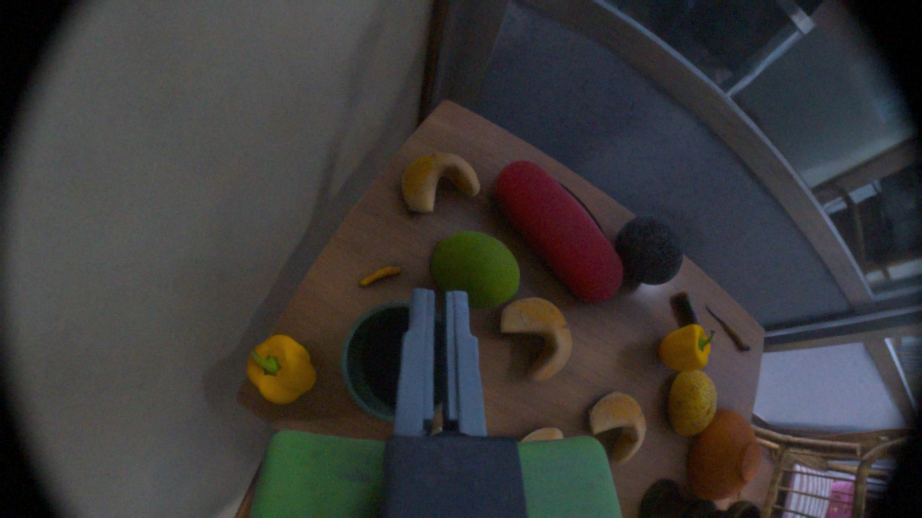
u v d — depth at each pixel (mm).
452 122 316
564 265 262
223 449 329
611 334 286
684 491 255
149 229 121
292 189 252
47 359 73
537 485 74
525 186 265
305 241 331
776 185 272
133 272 120
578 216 265
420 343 122
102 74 61
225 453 339
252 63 132
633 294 304
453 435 67
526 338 267
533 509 69
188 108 110
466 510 52
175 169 122
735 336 321
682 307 308
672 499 225
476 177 281
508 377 255
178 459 221
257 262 254
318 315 237
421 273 264
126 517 146
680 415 255
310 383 185
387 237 267
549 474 77
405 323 230
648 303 306
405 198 267
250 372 165
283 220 264
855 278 265
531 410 251
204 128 128
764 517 431
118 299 114
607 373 274
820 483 448
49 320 72
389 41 246
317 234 353
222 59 112
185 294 173
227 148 153
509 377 255
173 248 146
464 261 210
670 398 271
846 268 268
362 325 173
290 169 232
